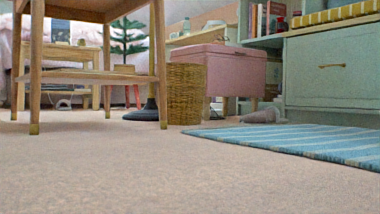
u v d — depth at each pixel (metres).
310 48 1.454
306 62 1.473
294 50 1.529
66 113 2.033
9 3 4.245
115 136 0.951
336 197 0.401
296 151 0.681
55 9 1.476
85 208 0.347
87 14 1.550
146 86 3.109
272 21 1.952
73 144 0.787
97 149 0.721
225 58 1.598
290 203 0.375
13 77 1.410
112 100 2.947
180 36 2.826
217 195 0.401
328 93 1.381
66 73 0.987
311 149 0.699
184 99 1.320
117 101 2.971
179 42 2.789
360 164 0.566
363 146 0.784
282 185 0.451
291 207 0.361
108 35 1.604
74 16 1.520
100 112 2.210
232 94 1.633
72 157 0.625
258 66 1.724
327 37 1.386
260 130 1.119
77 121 1.451
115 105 3.709
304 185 0.453
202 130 1.052
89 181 0.455
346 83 1.313
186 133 1.021
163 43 1.145
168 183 0.452
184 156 0.655
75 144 0.787
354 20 1.270
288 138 0.916
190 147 0.771
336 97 1.350
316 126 1.273
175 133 1.052
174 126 1.291
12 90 1.415
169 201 0.375
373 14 1.257
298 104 1.516
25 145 0.760
